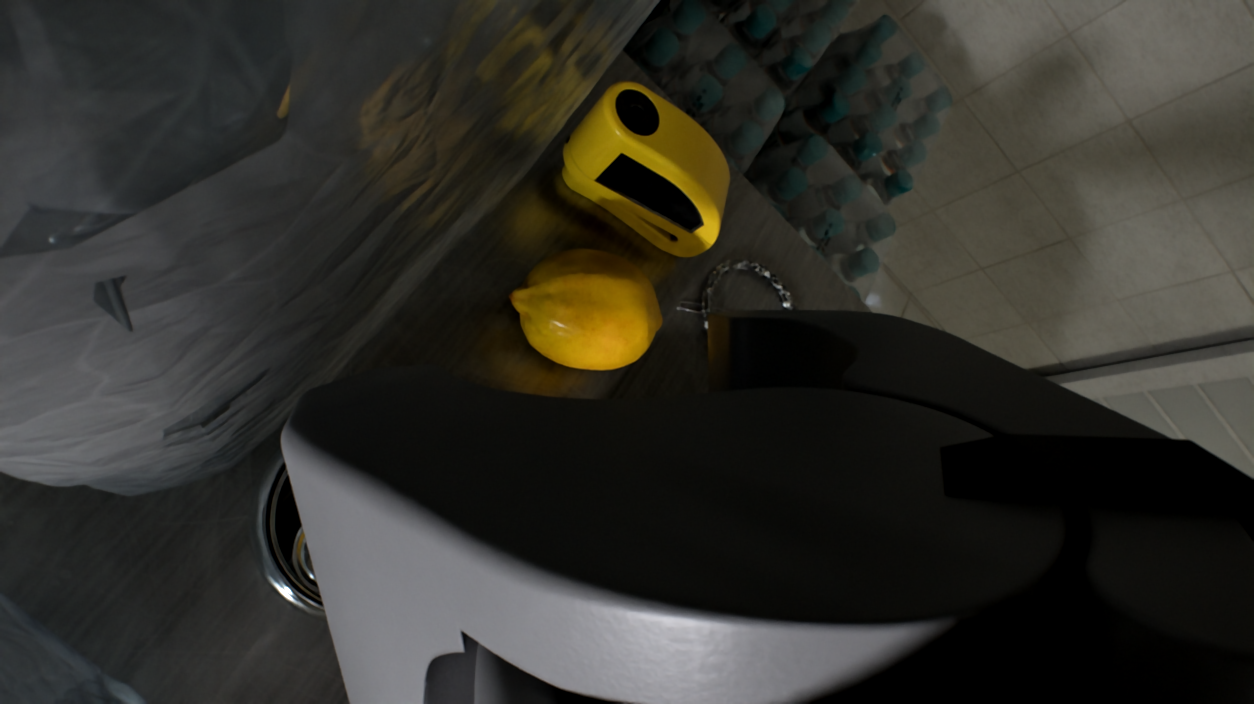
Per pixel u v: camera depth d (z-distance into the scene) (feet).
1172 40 3.468
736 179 1.271
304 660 0.753
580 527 0.172
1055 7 3.615
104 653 0.666
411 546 0.191
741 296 1.215
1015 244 4.883
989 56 3.975
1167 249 4.343
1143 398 5.227
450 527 0.177
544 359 0.987
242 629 0.729
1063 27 3.671
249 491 0.760
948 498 0.175
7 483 0.655
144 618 0.688
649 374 1.077
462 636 0.187
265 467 0.711
